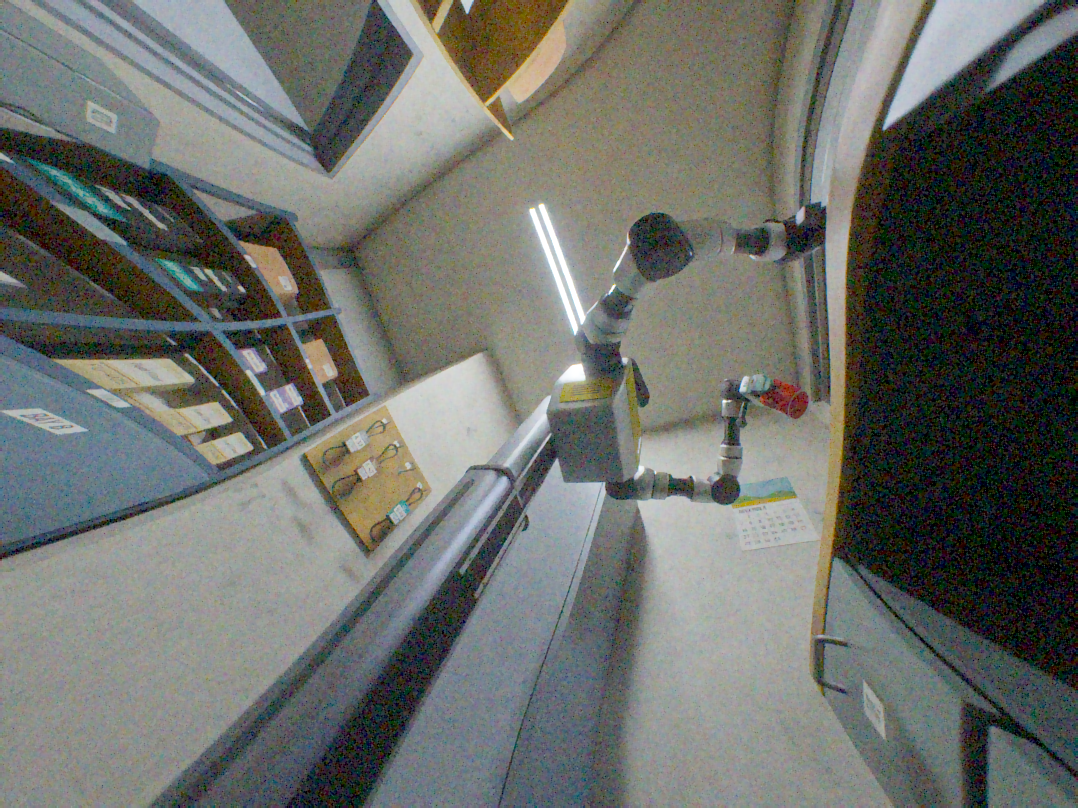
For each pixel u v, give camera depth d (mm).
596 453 745
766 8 1240
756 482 1391
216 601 770
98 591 673
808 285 1303
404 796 456
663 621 960
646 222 455
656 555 1257
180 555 737
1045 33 200
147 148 1173
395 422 1528
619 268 539
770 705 638
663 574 1151
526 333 2324
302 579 945
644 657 862
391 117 1323
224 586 783
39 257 1272
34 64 1019
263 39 1902
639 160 1560
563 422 734
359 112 1306
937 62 216
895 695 386
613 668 863
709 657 781
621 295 593
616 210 1746
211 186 1382
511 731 477
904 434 339
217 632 768
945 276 272
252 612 819
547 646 634
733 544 1135
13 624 634
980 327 283
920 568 377
